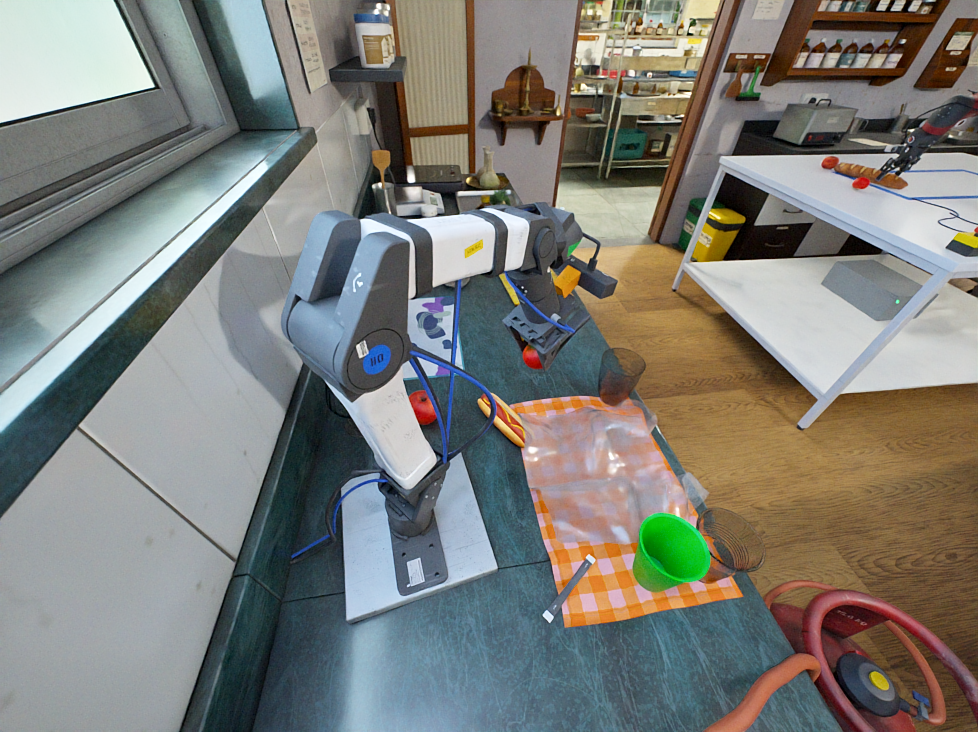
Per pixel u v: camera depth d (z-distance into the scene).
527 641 0.479
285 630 0.484
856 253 3.062
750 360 2.123
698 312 2.478
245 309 0.514
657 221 3.219
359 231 0.300
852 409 1.856
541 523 0.592
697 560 0.474
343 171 1.182
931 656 1.122
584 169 4.975
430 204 1.533
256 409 0.520
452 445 0.701
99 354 0.260
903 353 1.833
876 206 1.532
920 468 1.609
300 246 0.745
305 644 0.473
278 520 0.516
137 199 0.467
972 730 1.004
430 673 0.454
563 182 4.541
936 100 2.786
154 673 0.315
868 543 1.369
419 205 1.517
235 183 0.521
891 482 1.556
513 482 0.646
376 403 0.344
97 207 0.425
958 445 1.702
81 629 0.258
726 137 2.744
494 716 0.426
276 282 0.621
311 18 0.943
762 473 1.580
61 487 0.253
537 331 0.565
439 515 0.584
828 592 0.666
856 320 2.039
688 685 0.449
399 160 2.534
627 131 4.665
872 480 1.562
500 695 0.440
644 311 2.479
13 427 0.206
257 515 0.485
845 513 1.453
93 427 0.280
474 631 0.486
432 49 1.987
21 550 0.227
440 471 0.480
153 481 0.331
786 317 2.051
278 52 0.709
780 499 1.493
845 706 0.551
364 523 0.573
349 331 0.266
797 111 2.377
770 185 1.807
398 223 0.301
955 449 1.685
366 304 0.262
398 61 1.400
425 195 1.601
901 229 1.355
